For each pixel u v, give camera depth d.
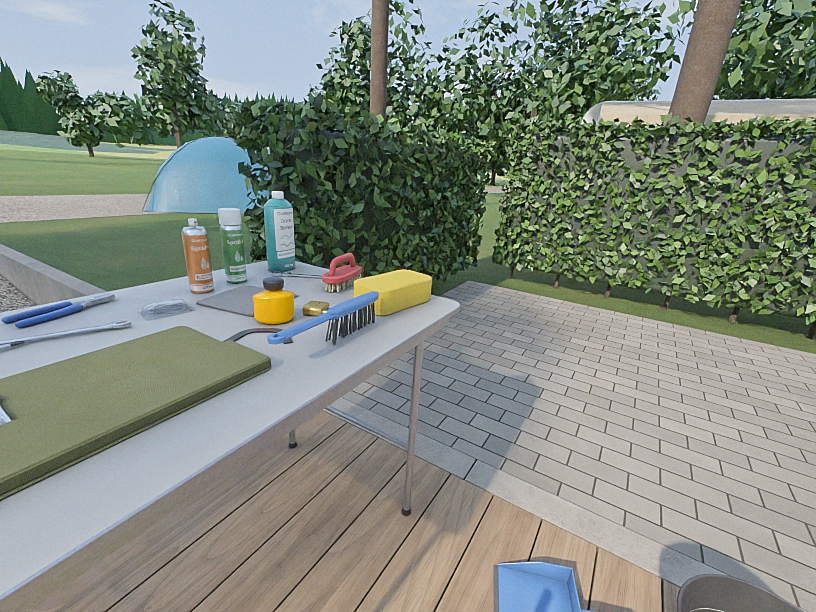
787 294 2.628
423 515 1.175
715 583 0.786
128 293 0.870
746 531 1.198
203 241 0.867
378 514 1.168
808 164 2.462
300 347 0.671
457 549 1.077
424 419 1.621
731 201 2.702
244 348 0.614
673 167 2.821
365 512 1.172
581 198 3.194
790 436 1.673
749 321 3.078
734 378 2.145
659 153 2.842
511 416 1.680
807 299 2.634
